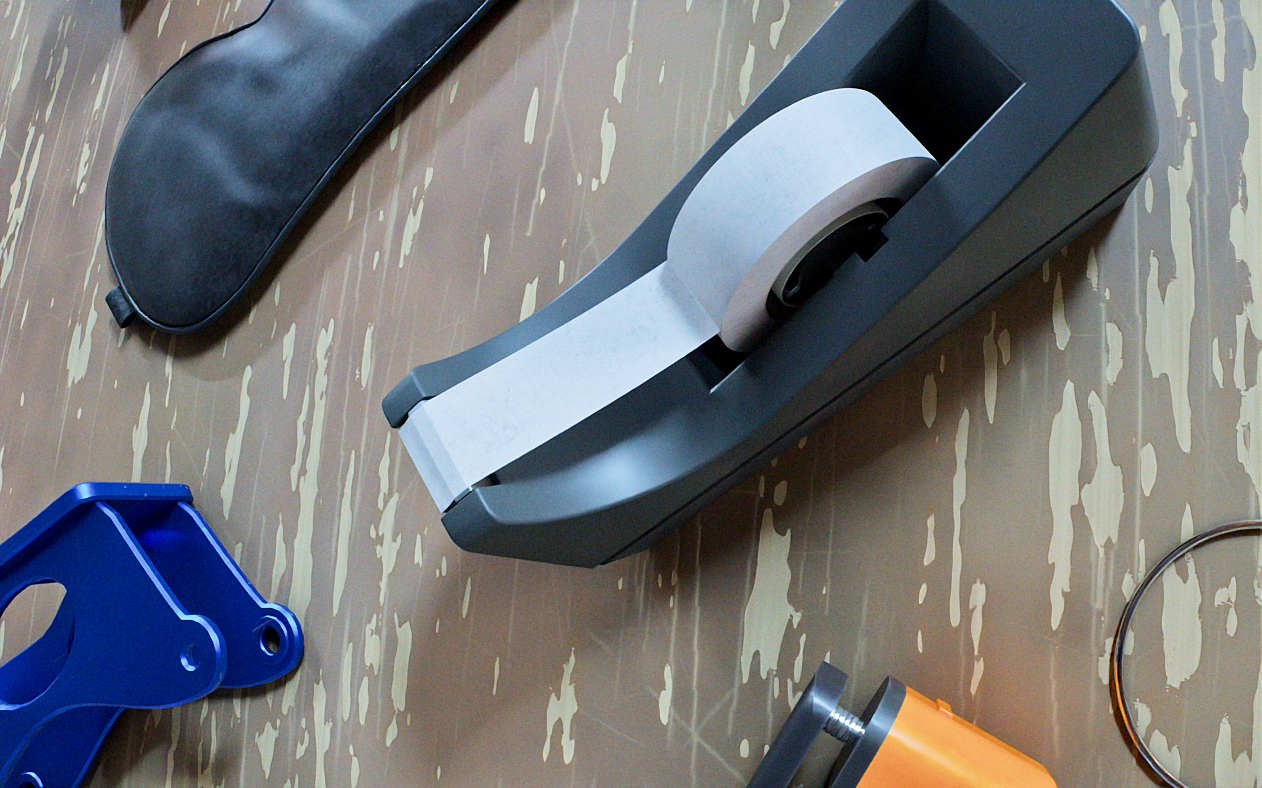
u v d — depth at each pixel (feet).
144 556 0.717
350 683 0.762
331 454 0.816
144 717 0.832
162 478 0.883
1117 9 0.455
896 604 0.637
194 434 0.879
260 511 0.831
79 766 0.825
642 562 0.702
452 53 0.868
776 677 0.652
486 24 0.862
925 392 0.661
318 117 0.857
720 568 0.682
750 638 0.664
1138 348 0.620
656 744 0.669
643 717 0.676
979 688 0.608
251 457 0.847
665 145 0.770
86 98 1.066
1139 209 0.638
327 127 0.856
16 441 0.977
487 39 0.858
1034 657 0.601
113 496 0.750
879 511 0.654
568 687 0.699
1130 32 0.452
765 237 0.500
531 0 0.851
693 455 0.579
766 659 0.657
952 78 0.566
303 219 0.887
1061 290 0.645
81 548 0.732
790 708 0.645
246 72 0.907
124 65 1.052
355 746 0.748
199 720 0.809
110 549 0.722
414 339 0.811
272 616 0.778
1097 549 0.602
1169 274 0.623
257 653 0.776
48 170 1.062
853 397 0.646
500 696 0.716
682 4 0.795
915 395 0.663
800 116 0.511
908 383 0.667
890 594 0.640
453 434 0.527
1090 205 0.561
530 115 0.821
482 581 0.741
